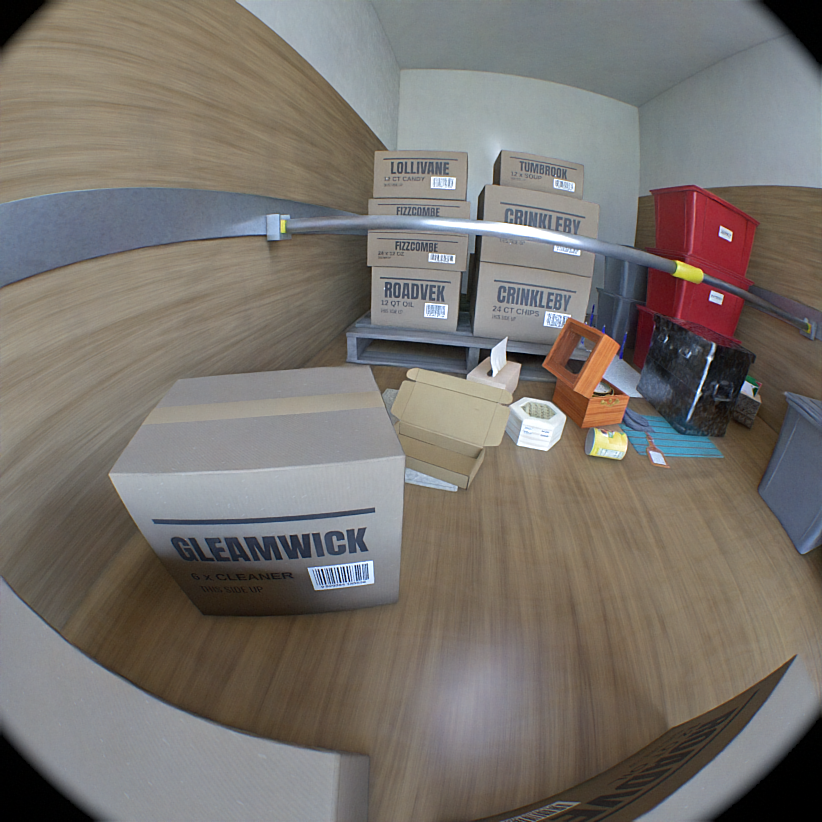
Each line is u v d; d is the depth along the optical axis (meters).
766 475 0.530
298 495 0.298
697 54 0.579
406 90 2.113
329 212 1.288
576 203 0.981
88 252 0.322
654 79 1.156
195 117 0.445
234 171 0.647
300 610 0.397
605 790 0.086
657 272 1.231
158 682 0.237
